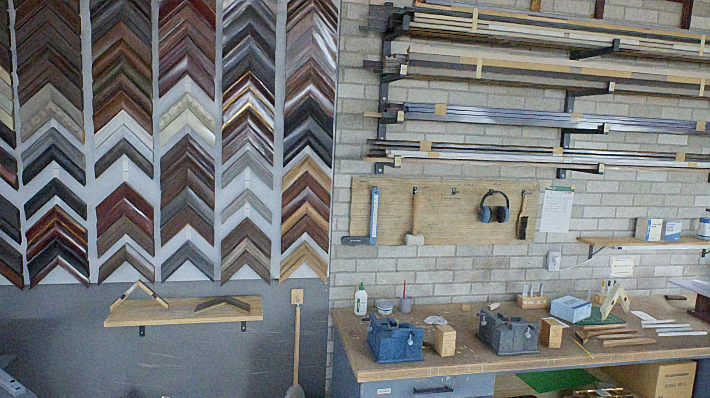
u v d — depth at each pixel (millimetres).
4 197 1959
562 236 2616
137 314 1986
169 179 2077
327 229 2267
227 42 2046
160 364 2226
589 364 2043
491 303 2541
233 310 2079
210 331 2255
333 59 2151
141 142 2024
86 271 2060
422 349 1961
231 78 2063
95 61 1942
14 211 1947
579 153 2424
